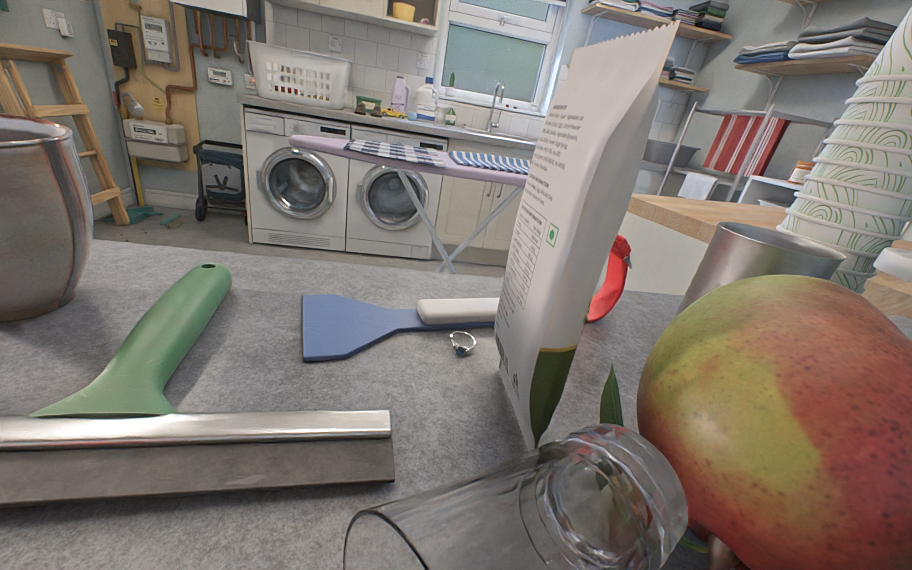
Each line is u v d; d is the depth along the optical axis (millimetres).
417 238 2687
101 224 2454
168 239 2416
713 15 2599
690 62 2938
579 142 141
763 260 248
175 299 228
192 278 253
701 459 136
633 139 128
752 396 131
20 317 226
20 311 223
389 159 1201
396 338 271
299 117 2252
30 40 1961
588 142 136
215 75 2563
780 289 161
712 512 133
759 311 153
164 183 2851
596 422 227
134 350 190
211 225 2732
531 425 184
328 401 208
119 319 241
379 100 2600
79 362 204
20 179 192
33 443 149
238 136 2773
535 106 2934
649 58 123
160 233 2476
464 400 226
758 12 2530
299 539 144
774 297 157
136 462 153
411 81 2747
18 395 180
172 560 131
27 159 193
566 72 2851
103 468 148
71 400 165
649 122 128
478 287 371
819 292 157
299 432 174
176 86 2545
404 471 177
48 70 2078
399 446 189
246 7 2235
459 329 296
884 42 1741
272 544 141
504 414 221
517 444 202
